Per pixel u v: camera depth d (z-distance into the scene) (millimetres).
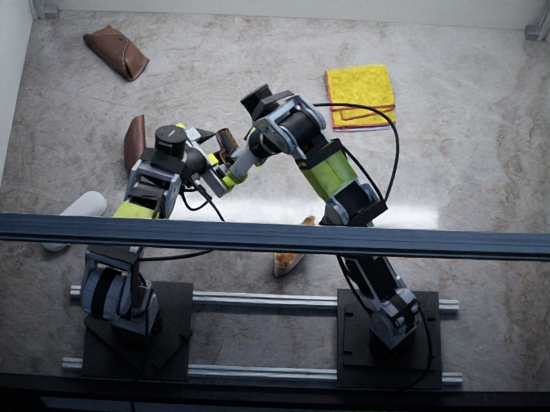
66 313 1900
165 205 1639
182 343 1844
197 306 1918
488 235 1284
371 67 2169
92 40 2169
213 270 1956
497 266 1983
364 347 1853
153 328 1808
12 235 1279
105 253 1508
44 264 1948
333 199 1607
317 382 1853
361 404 1838
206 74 2181
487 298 1948
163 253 1970
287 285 1947
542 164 2103
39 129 2098
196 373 1832
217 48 2217
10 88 2073
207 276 1950
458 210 2041
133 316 1722
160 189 1648
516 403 1847
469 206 2047
